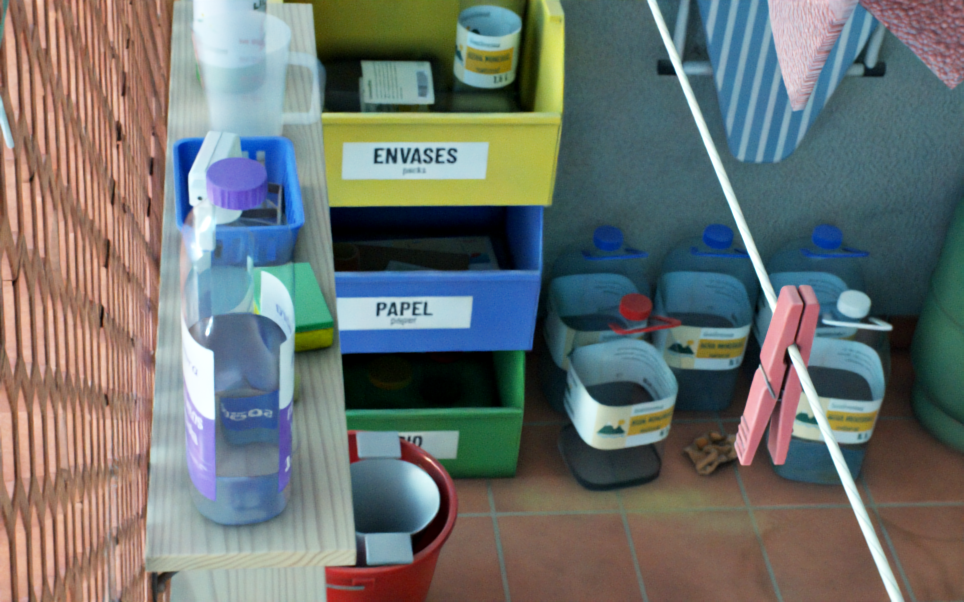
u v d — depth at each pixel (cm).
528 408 282.9
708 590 253.6
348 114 221.7
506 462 266.3
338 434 138.6
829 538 264.4
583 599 250.0
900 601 45.6
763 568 258.1
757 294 292.3
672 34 257.1
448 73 255.5
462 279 240.9
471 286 243.0
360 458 232.2
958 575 260.4
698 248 284.3
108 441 100.6
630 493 268.7
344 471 135.2
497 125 226.0
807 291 53.4
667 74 255.4
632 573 255.0
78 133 81.5
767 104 256.8
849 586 256.6
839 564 260.1
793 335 53.6
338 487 133.7
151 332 145.0
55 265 72.1
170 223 159.9
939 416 282.6
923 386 281.7
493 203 234.2
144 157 138.3
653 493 269.1
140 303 127.6
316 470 135.0
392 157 227.0
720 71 252.1
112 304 102.0
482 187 232.2
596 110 264.3
